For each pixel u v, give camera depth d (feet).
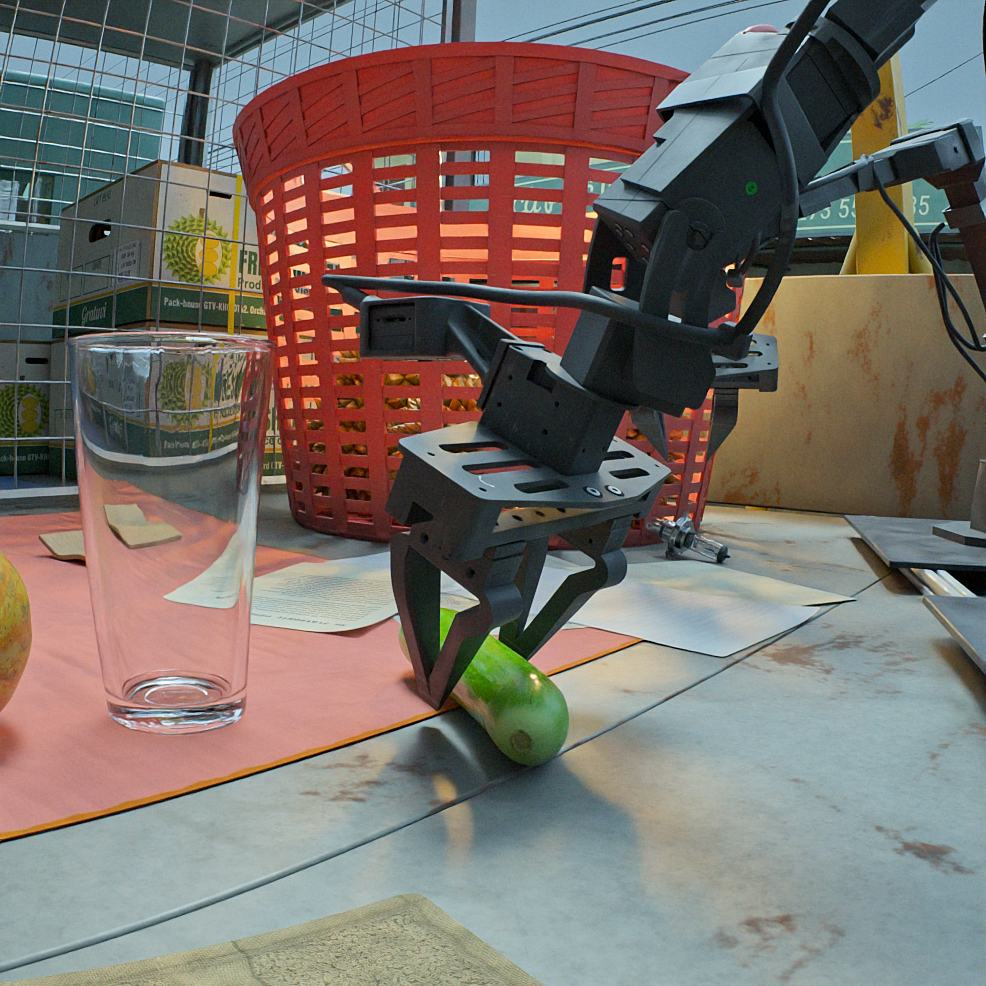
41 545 2.490
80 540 2.388
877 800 0.898
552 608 1.271
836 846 0.795
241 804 0.880
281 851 0.783
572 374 1.066
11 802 0.791
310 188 2.755
